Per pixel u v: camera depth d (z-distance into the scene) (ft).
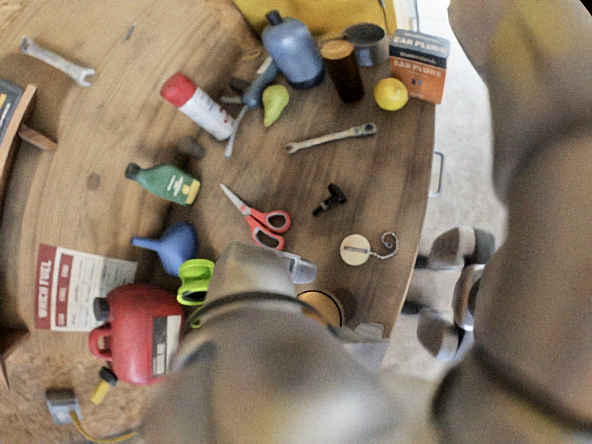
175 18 1.194
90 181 1.173
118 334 1.100
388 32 1.577
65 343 1.075
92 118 1.037
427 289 3.306
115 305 1.151
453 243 1.472
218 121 1.556
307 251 1.281
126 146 1.351
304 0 1.478
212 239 1.581
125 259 1.568
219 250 1.537
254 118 1.652
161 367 1.286
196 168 1.811
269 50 1.187
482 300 0.819
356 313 1.108
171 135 1.672
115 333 1.110
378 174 1.192
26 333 0.734
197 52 1.549
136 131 1.382
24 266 0.783
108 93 1.066
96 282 1.345
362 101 1.308
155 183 1.380
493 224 2.951
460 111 3.441
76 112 0.913
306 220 1.318
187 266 1.307
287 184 1.413
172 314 1.404
